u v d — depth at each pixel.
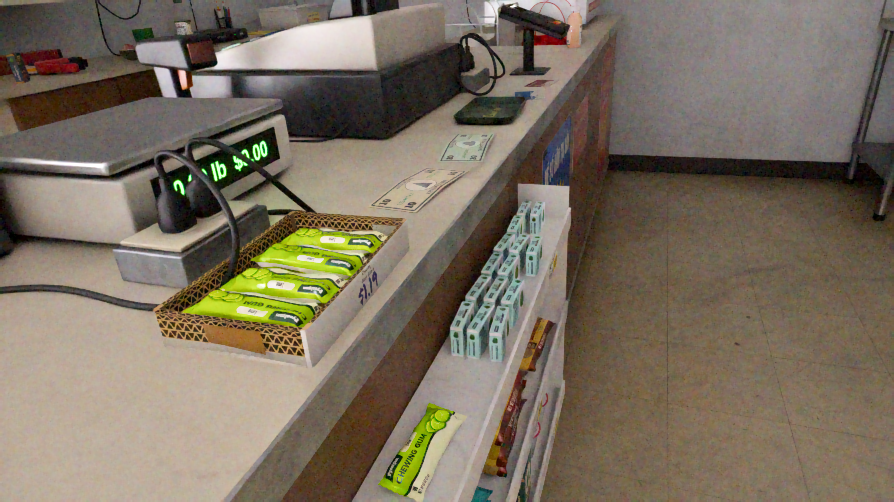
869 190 2.987
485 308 0.691
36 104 1.849
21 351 0.448
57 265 0.587
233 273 0.500
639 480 1.407
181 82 0.931
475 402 0.601
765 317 2.004
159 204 0.533
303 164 0.862
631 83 3.273
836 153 3.096
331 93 0.950
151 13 2.706
